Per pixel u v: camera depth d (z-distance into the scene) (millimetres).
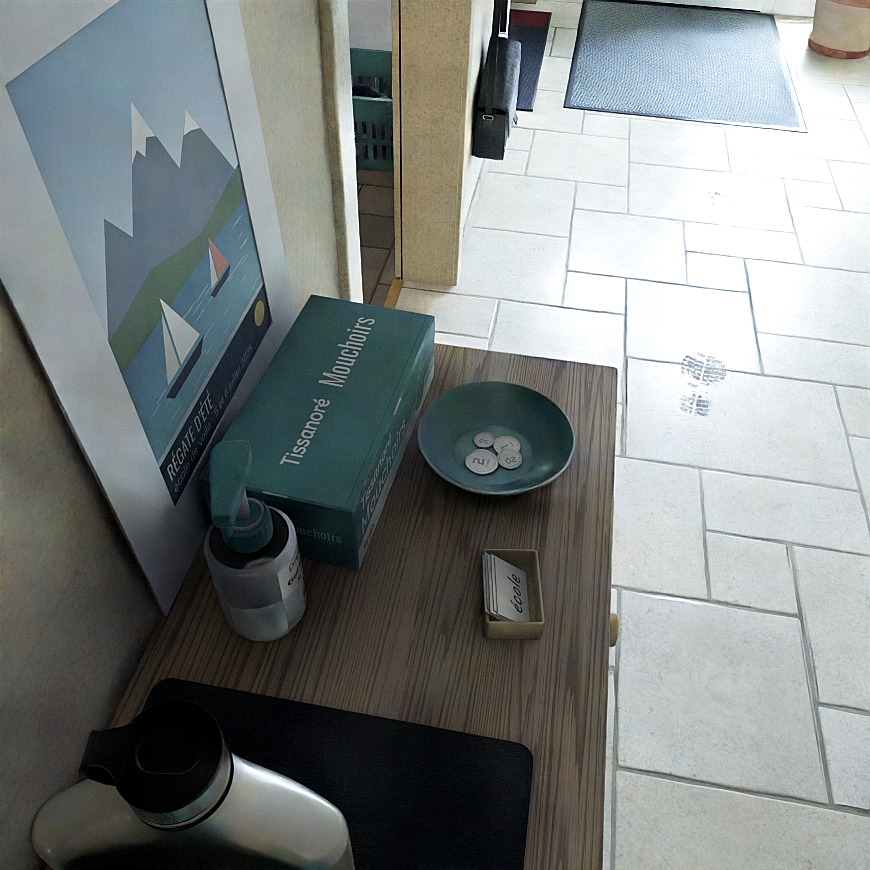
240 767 317
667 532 1621
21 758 440
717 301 2173
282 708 511
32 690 441
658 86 3143
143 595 562
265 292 677
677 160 2732
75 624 476
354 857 451
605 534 618
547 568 595
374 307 694
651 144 2811
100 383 444
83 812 313
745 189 2604
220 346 600
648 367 1976
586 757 497
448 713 515
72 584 466
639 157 2741
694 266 2288
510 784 481
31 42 358
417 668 536
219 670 532
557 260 2294
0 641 406
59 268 396
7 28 342
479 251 2316
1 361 375
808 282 2245
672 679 1397
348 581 583
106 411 453
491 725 510
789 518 1654
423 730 503
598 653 547
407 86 1817
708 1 3763
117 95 430
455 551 603
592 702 522
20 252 366
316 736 499
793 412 1876
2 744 420
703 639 1453
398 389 622
